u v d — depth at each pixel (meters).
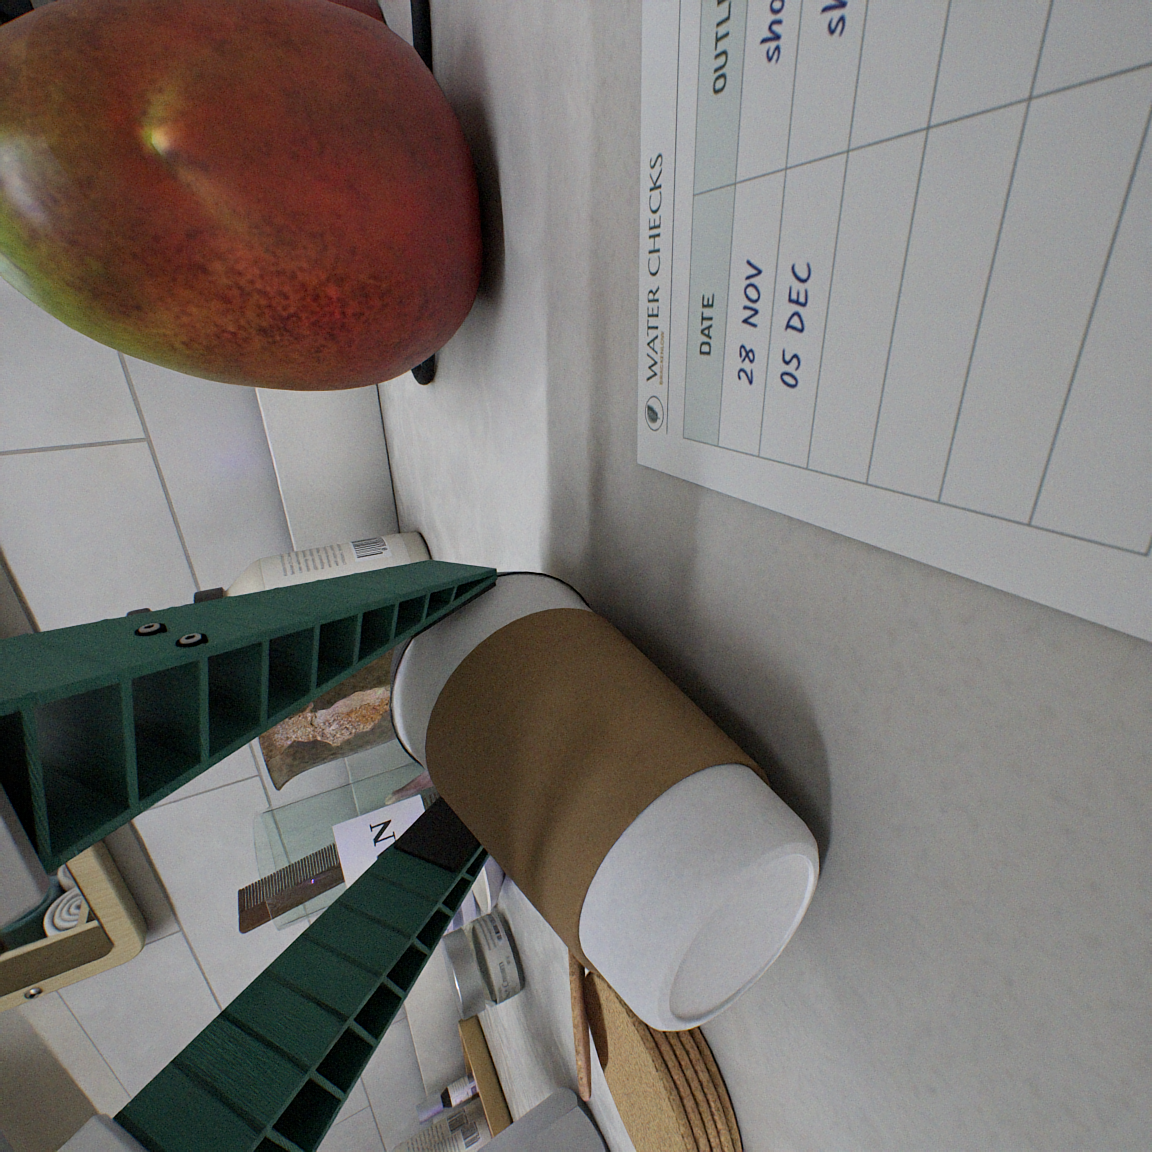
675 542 0.139
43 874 0.067
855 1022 0.119
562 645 0.134
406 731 0.153
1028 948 0.083
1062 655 0.072
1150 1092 0.073
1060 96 0.060
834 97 0.081
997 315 0.069
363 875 0.154
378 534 0.479
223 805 0.529
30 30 0.120
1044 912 0.080
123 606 0.430
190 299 0.144
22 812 0.069
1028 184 0.064
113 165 0.122
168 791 0.082
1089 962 0.077
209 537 0.438
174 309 0.145
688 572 0.137
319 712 0.321
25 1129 0.568
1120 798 0.069
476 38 0.175
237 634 0.090
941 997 0.099
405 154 0.153
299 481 0.436
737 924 0.101
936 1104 0.105
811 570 0.104
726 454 0.115
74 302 0.140
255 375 0.173
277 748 0.311
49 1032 0.539
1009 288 0.067
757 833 0.097
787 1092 0.147
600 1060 0.226
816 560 0.103
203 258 0.138
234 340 0.156
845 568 0.097
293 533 0.449
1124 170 0.057
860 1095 0.123
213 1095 0.109
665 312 0.122
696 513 0.130
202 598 0.354
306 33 0.138
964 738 0.085
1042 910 0.081
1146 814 0.068
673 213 0.114
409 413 0.362
